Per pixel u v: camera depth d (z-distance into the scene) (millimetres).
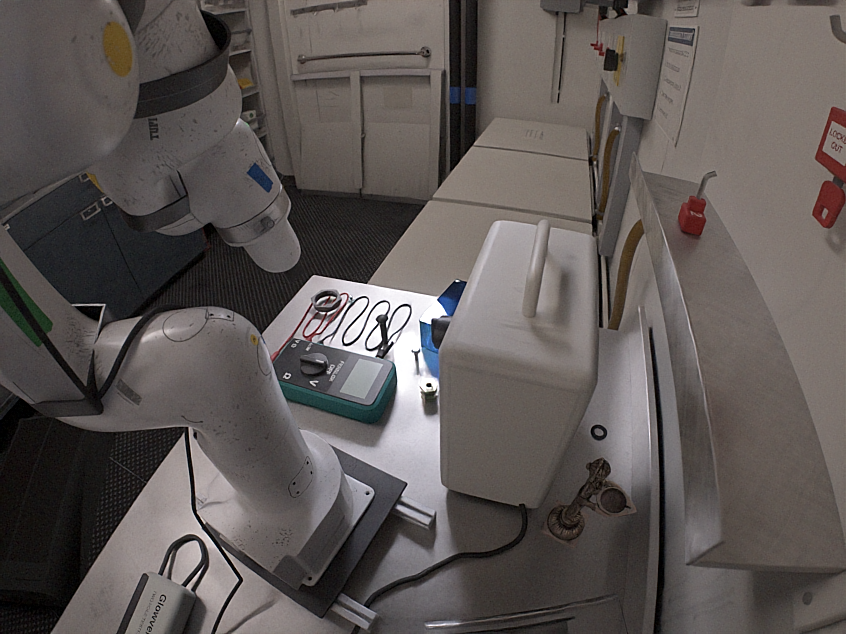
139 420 218
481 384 301
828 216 159
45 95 73
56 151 88
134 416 215
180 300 2033
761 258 264
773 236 247
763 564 120
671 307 237
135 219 258
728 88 331
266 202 336
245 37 2396
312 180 2932
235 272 2217
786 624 140
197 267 2281
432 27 2094
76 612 298
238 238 345
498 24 1979
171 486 448
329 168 2854
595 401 550
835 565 109
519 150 1822
